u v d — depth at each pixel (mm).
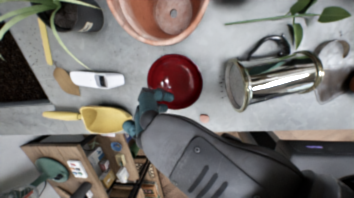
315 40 240
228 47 263
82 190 665
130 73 313
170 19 248
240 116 324
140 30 182
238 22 236
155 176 1717
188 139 63
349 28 226
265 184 50
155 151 69
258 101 215
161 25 255
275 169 52
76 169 644
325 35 235
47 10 216
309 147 335
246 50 261
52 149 634
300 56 201
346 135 1233
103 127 359
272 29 241
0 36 180
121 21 156
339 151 317
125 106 355
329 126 305
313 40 240
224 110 322
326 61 251
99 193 751
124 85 329
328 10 195
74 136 978
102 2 258
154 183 1735
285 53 232
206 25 252
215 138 64
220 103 316
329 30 231
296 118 307
